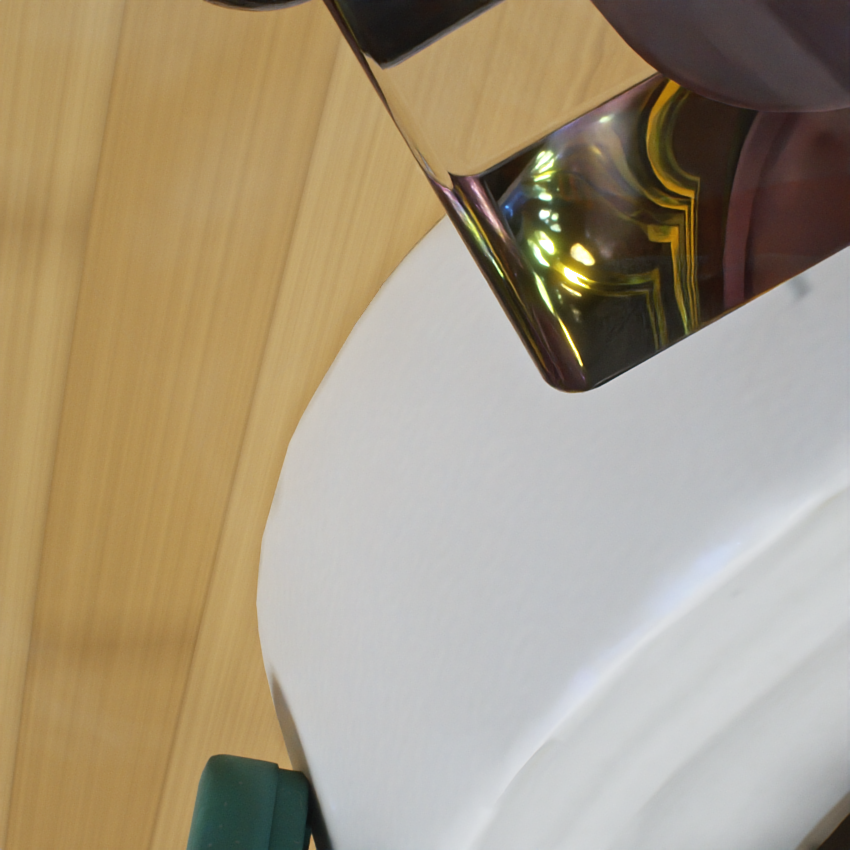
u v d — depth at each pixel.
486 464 0.131
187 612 0.175
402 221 0.149
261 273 0.148
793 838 0.139
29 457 0.154
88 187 0.137
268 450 0.163
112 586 0.169
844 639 0.119
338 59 0.136
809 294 0.115
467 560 0.129
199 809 0.152
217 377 0.155
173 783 0.194
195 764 0.193
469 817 0.122
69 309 0.144
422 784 0.129
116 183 0.137
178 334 0.150
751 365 0.115
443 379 0.139
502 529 0.127
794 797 0.134
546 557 0.122
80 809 0.192
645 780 0.124
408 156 0.145
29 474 0.156
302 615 0.155
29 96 0.129
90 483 0.159
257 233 0.145
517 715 0.119
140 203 0.139
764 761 0.128
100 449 0.156
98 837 0.197
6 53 0.126
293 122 0.139
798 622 0.116
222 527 0.168
